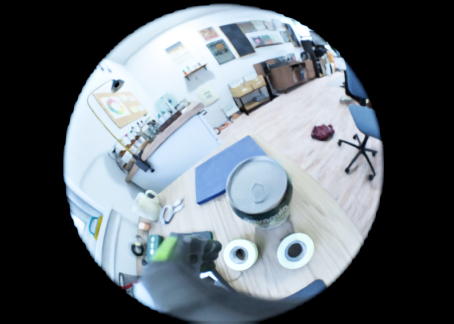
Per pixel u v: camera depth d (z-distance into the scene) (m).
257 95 2.023
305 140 0.989
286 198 0.070
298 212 0.137
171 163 0.512
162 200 0.368
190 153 0.517
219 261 0.144
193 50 1.178
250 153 0.264
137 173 0.465
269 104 1.947
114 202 0.312
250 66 1.668
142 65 0.992
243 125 1.881
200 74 1.567
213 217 0.218
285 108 1.571
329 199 0.113
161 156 0.470
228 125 2.195
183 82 1.568
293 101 1.588
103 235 0.150
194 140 0.485
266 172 0.089
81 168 0.171
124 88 0.732
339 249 0.053
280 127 1.344
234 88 1.642
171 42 0.899
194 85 1.678
